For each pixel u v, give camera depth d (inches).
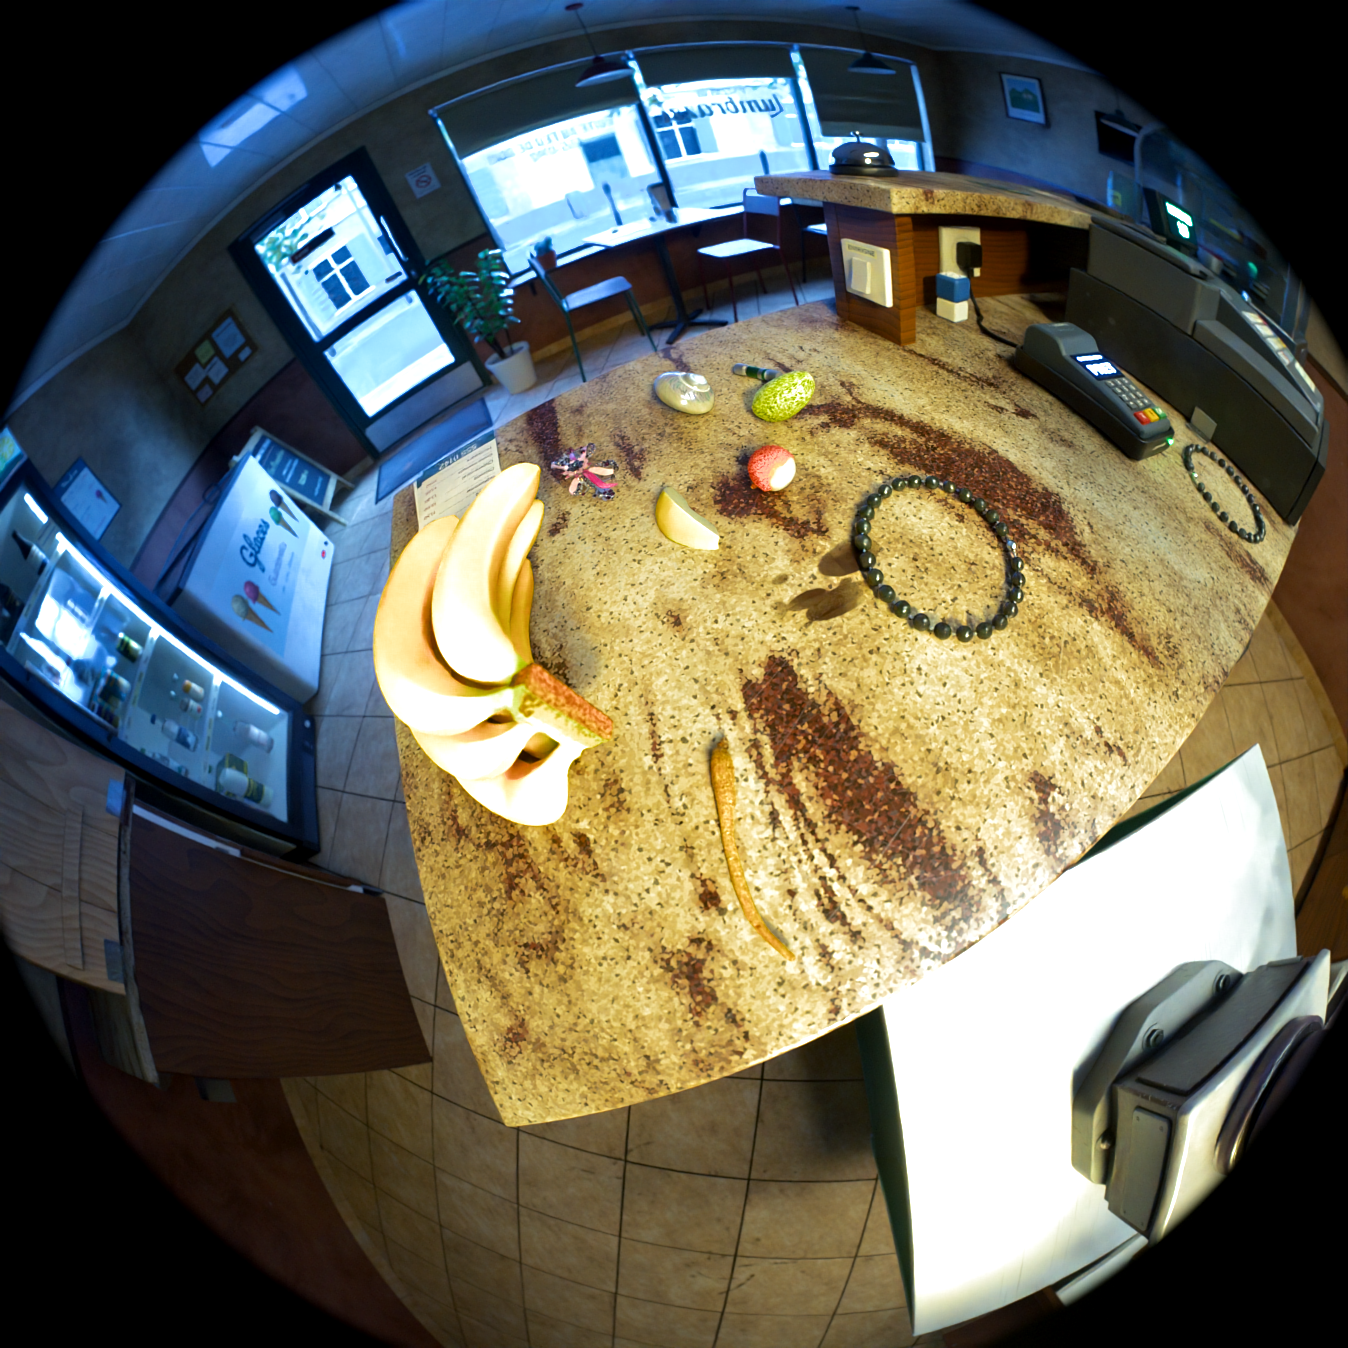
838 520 12.93
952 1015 11.56
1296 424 5.04
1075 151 36.49
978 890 7.98
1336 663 19.97
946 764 9.33
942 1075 10.58
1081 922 11.49
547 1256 23.66
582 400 19.62
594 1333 14.73
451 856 10.96
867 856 8.93
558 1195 28.90
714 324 95.21
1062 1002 10.39
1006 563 11.08
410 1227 24.86
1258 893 8.09
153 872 19.42
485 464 18.06
